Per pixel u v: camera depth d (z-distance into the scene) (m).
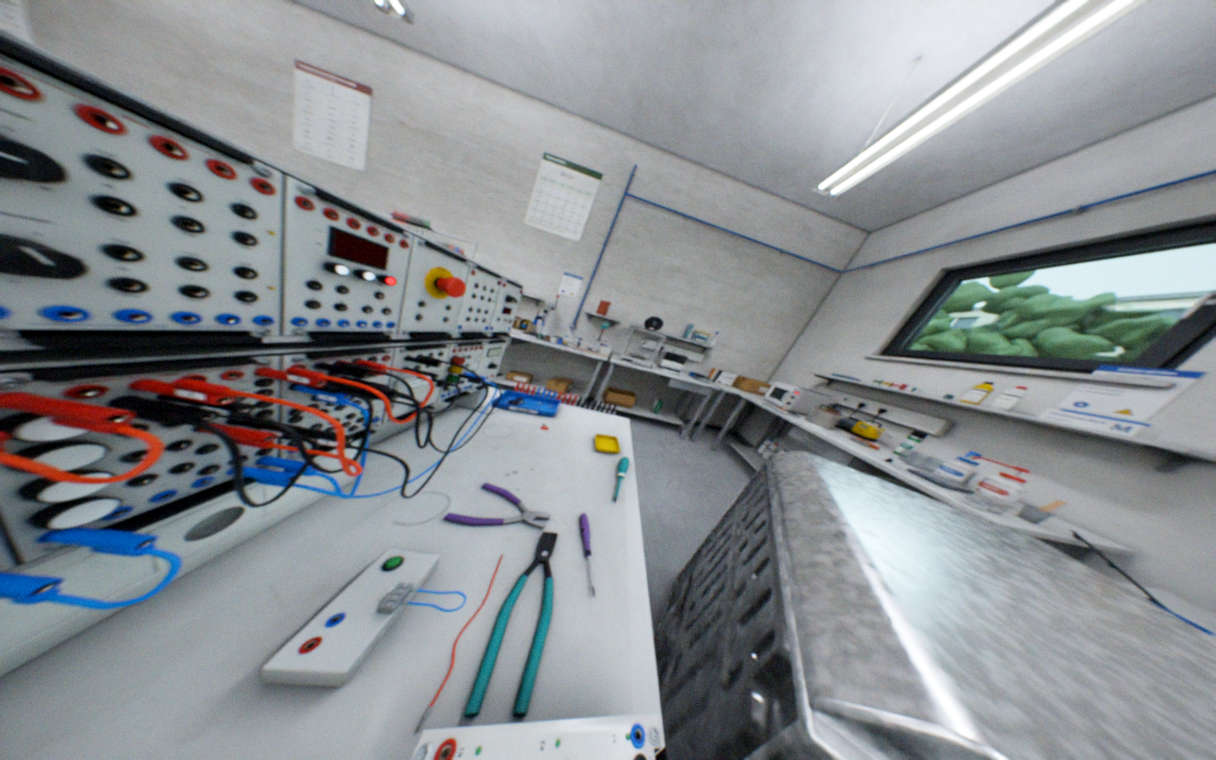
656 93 1.864
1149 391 1.015
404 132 2.236
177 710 0.177
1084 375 1.149
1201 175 1.084
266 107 2.128
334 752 0.178
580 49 1.707
